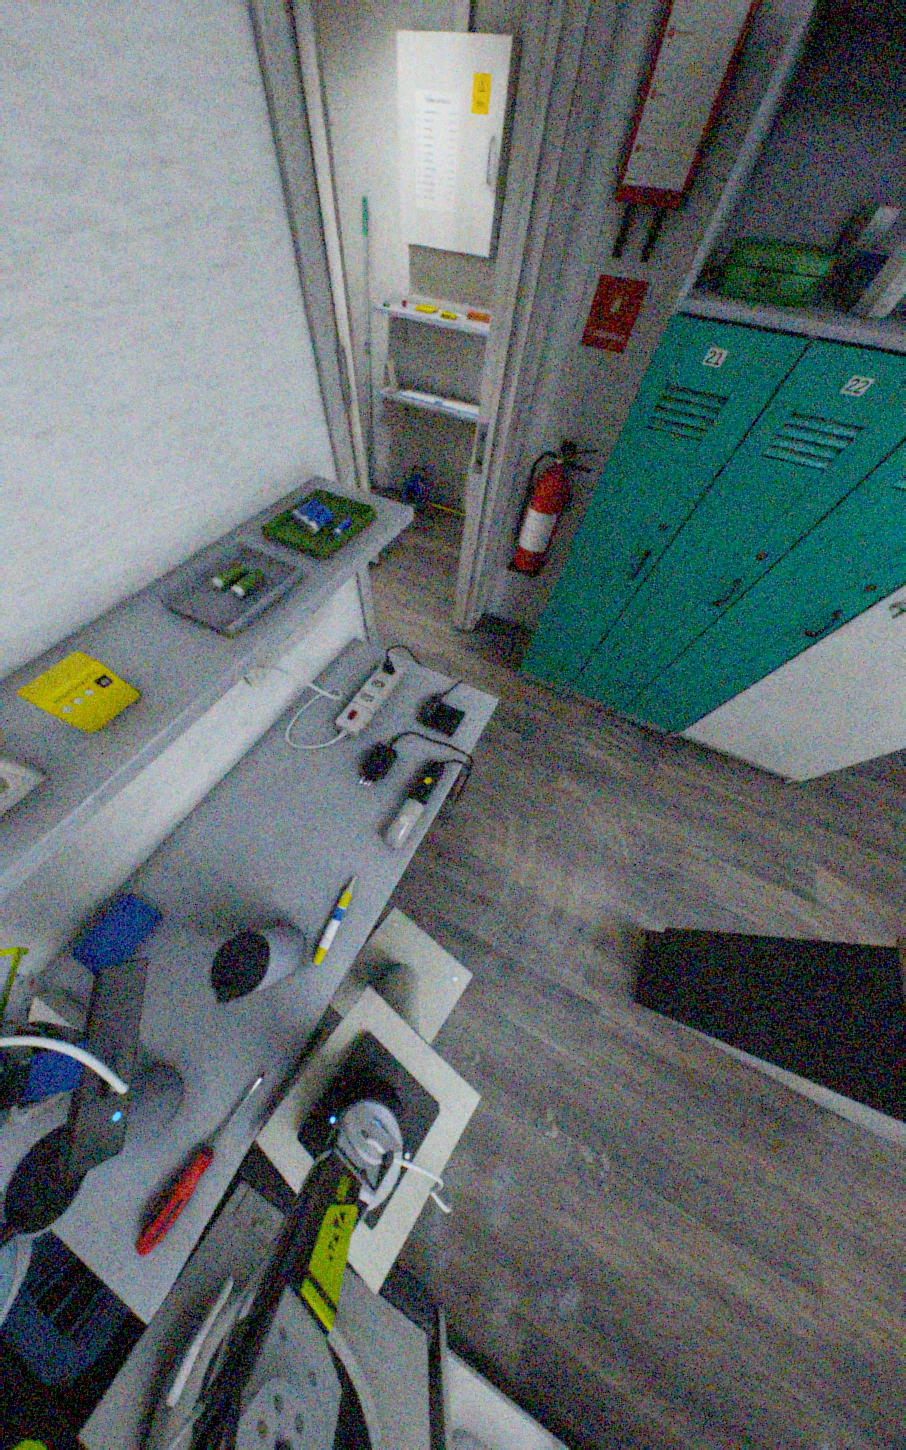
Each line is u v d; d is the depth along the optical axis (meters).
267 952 0.466
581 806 1.689
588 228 0.996
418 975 1.314
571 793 1.720
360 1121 0.406
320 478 0.606
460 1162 1.091
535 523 1.550
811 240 0.859
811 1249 1.036
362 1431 0.632
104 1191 0.465
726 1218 1.058
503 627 2.273
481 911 1.443
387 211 1.819
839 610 1.082
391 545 2.656
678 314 0.810
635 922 1.449
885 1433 0.891
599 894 1.496
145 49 0.278
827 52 0.704
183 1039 0.544
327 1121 0.477
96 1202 0.460
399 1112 0.463
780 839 1.652
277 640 0.434
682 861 1.581
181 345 0.378
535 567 1.741
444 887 1.482
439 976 1.315
